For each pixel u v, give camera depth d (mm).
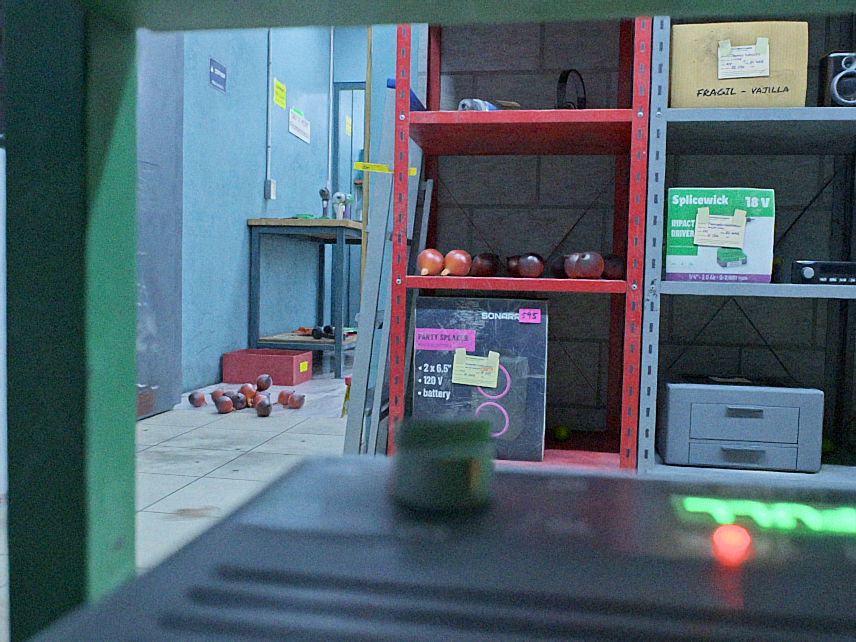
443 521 219
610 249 2264
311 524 213
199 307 3795
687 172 2218
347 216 4743
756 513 231
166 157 3088
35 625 361
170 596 164
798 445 1802
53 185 348
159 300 3070
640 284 1786
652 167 1768
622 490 256
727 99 1759
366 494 245
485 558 191
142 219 2918
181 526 1725
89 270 350
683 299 2237
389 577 174
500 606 163
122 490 382
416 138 2048
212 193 3899
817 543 206
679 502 241
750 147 2059
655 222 1773
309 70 5348
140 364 2936
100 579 365
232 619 151
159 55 3000
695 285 1768
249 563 181
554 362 2307
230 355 4037
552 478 270
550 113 1803
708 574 183
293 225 4315
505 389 1875
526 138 2012
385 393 2231
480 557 192
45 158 348
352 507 230
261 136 4520
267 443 2610
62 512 356
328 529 209
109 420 369
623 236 2246
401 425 238
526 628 152
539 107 2279
